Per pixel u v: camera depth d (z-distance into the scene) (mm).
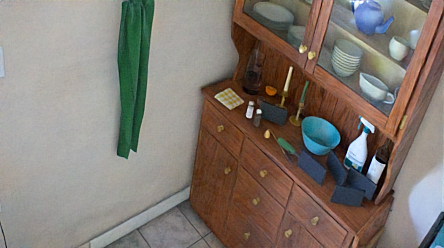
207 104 2406
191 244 2641
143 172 2453
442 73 1759
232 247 2549
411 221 2042
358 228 1816
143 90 2016
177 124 2486
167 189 2719
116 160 2232
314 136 2255
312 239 2020
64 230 2166
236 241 2503
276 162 2068
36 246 2058
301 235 2072
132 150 2232
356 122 2153
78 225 2233
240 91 2463
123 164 2289
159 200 2708
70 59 1727
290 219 2106
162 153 2506
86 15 1688
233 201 2443
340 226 1868
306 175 2017
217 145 2424
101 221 2366
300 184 1979
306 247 2064
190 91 2434
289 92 2459
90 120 1967
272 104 2258
